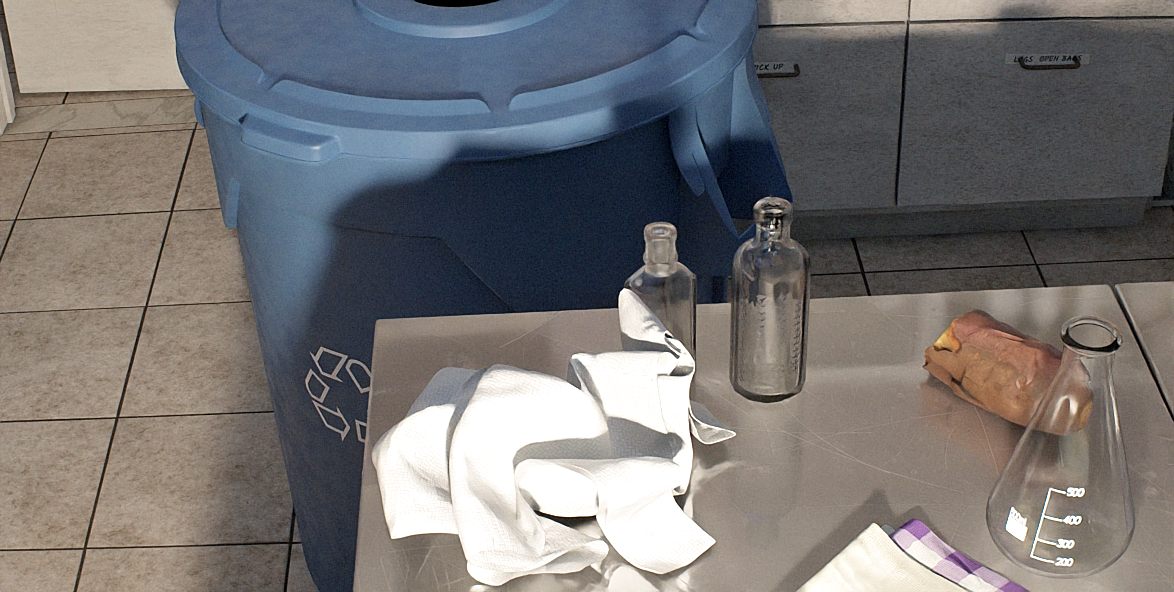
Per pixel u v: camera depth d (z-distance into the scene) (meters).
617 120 1.914
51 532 2.640
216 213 3.367
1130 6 2.924
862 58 2.962
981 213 3.227
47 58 3.728
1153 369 1.405
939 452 1.328
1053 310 1.471
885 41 2.945
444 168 1.909
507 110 1.898
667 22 2.058
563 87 1.920
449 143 1.872
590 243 2.008
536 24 2.062
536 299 2.025
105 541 2.623
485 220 1.951
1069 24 2.940
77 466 2.766
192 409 2.881
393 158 1.885
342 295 2.066
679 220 2.084
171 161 3.531
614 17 2.072
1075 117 3.041
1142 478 1.294
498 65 1.982
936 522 1.265
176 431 2.835
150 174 3.493
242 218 2.157
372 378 1.420
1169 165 3.335
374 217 1.959
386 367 1.431
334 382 2.162
